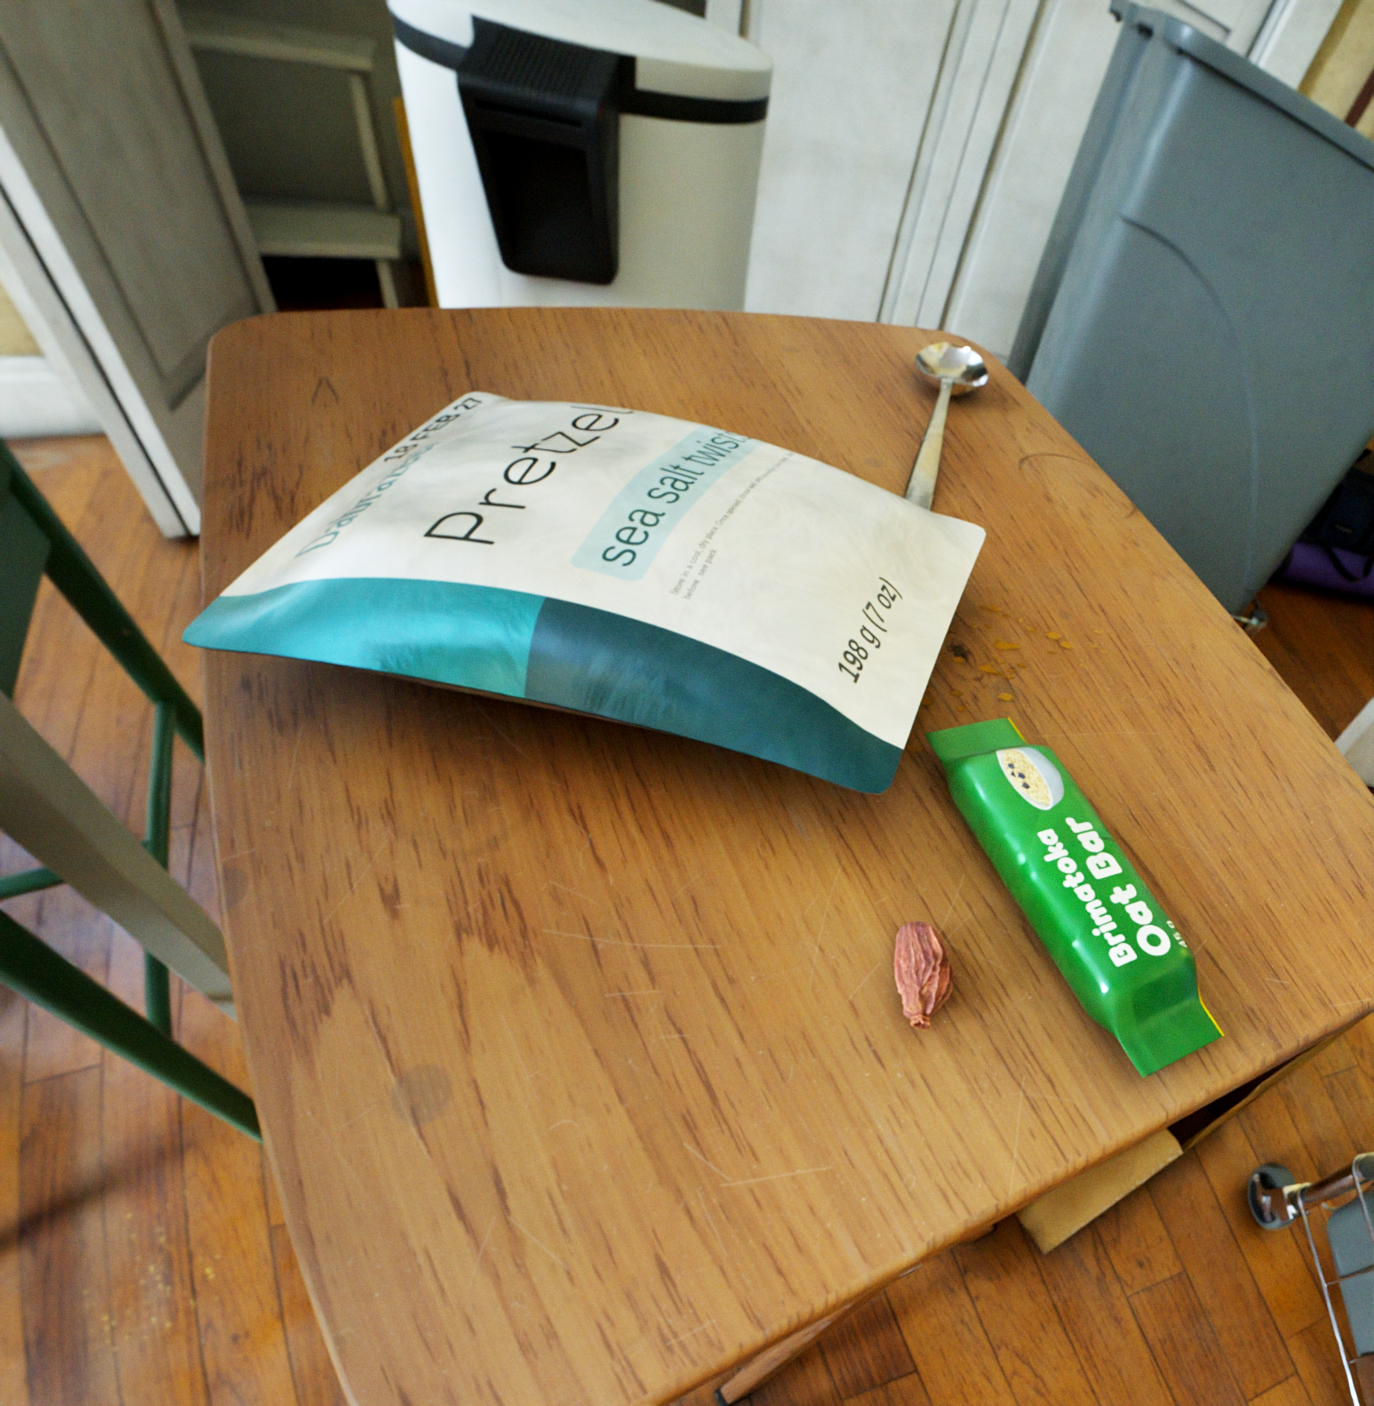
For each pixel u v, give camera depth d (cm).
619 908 16.5
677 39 34.8
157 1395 38.6
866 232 93.2
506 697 14.6
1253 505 97.0
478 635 13.4
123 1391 37.0
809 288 98.2
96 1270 38.2
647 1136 15.2
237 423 13.7
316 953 12.3
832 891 19.5
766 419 25.1
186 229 40.2
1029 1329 82.4
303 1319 47.6
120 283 35.3
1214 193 56.6
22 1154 36.6
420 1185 12.3
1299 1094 112.2
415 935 13.7
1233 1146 103.7
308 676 13.5
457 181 35.4
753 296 94.9
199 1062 37.5
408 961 13.4
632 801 17.5
